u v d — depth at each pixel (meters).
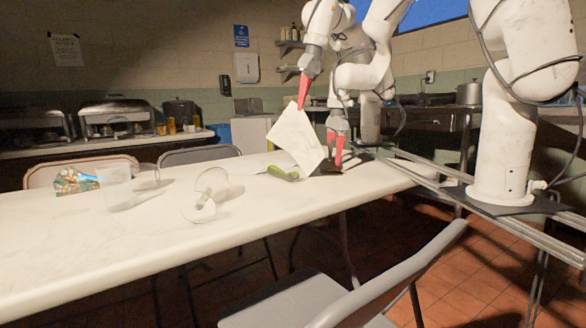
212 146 1.496
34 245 0.548
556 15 0.430
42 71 2.436
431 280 1.463
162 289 1.493
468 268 1.547
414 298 0.627
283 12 3.573
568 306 1.246
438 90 2.472
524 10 0.440
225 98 3.367
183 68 3.051
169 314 1.312
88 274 0.446
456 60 2.300
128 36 2.727
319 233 1.216
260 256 1.766
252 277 1.558
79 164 1.272
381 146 1.310
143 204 0.749
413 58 2.628
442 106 1.941
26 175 1.173
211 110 3.302
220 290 1.463
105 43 2.640
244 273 1.598
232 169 1.089
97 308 1.138
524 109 0.545
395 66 2.812
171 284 1.531
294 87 3.870
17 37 2.315
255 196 0.770
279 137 0.901
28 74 2.391
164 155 1.349
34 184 1.182
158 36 2.866
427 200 2.558
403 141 2.879
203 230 0.578
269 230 0.619
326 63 3.725
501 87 0.530
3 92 2.329
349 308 0.301
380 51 0.784
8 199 0.848
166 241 0.539
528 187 0.589
